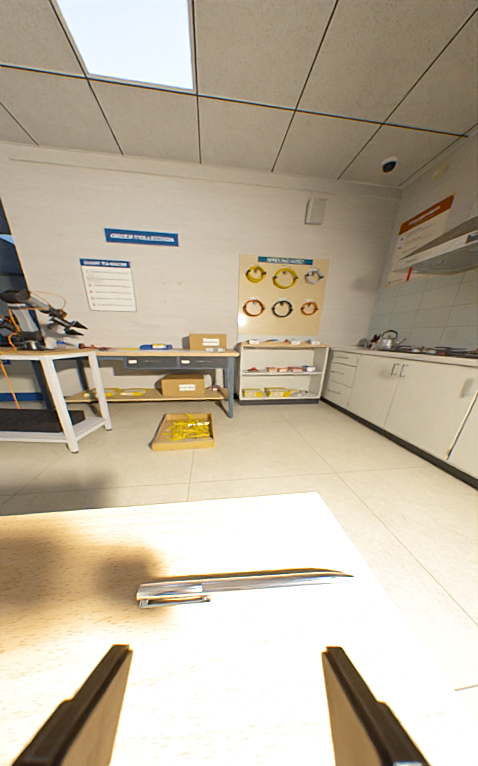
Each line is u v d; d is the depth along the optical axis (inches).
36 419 57.90
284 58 45.19
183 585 5.74
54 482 45.15
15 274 207.67
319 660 4.63
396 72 47.27
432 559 30.50
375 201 83.95
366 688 2.33
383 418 65.62
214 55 44.88
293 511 8.59
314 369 97.47
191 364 72.31
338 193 81.03
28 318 50.69
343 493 43.22
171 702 4.07
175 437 64.59
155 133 62.40
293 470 50.47
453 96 51.76
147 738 3.70
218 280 87.53
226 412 88.49
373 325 99.85
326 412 90.31
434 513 38.59
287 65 46.34
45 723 2.19
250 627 5.14
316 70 47.12
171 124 59.68
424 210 75.50
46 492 42.26
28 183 70.31
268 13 38.95
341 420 81.74
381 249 90.63
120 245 79.34
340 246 88.32
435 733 3.79
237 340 97.47
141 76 48.75
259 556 6.81
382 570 28.94
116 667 2.60
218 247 83.30
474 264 58.00
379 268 93.37
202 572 6.32
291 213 82.07
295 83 49.59
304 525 7.96
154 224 78.26
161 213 77.33
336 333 101.89
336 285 93.82
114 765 3.47
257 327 95.65
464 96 51.72
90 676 2.42
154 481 45.93
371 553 31.22
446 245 50.20
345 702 2.29
